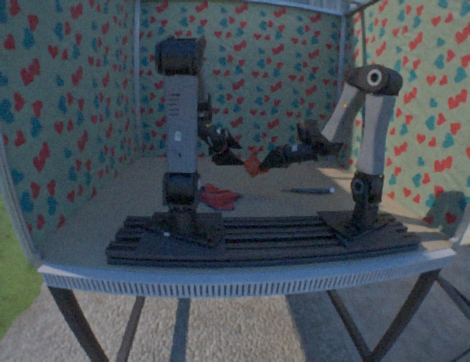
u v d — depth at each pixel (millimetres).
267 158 785
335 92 1270
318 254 484
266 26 1114
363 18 941
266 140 1349
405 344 1023
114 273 436
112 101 901
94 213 661
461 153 528
